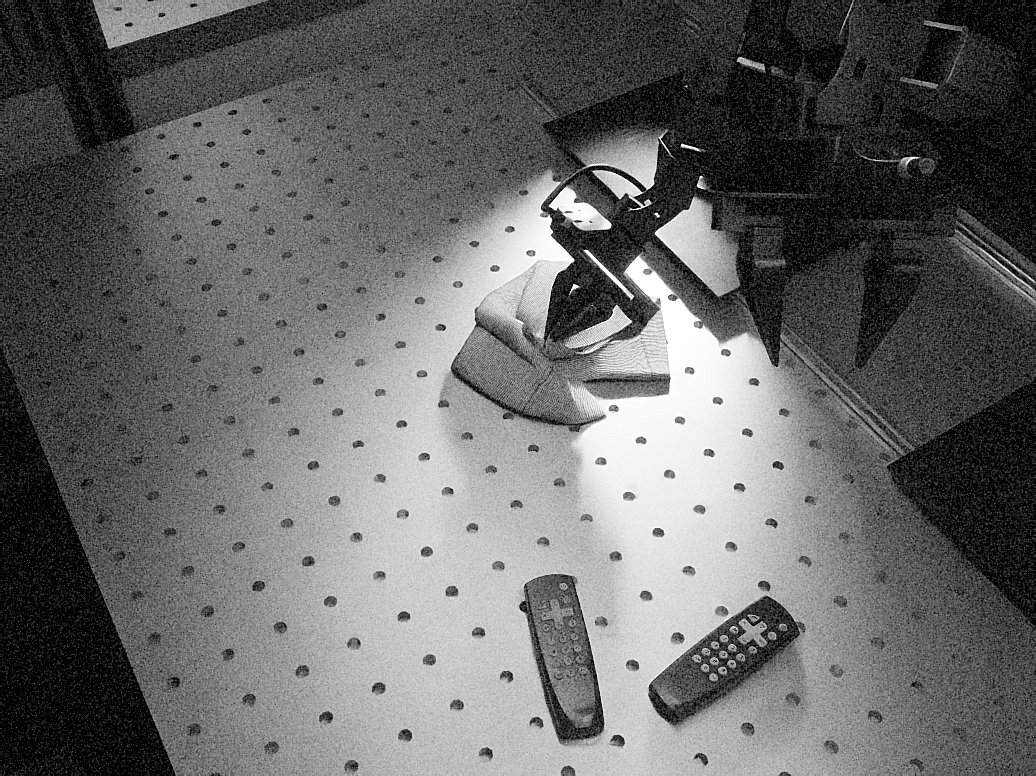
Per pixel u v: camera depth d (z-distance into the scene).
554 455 1.114
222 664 0.964
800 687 0.954
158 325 1.226
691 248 1.275
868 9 0.639
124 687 1.715
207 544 1.043
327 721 0.944
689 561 1.035
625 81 1.533
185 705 0.940
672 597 1.010
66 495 1.078
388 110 1.485
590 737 0.924
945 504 1.048
